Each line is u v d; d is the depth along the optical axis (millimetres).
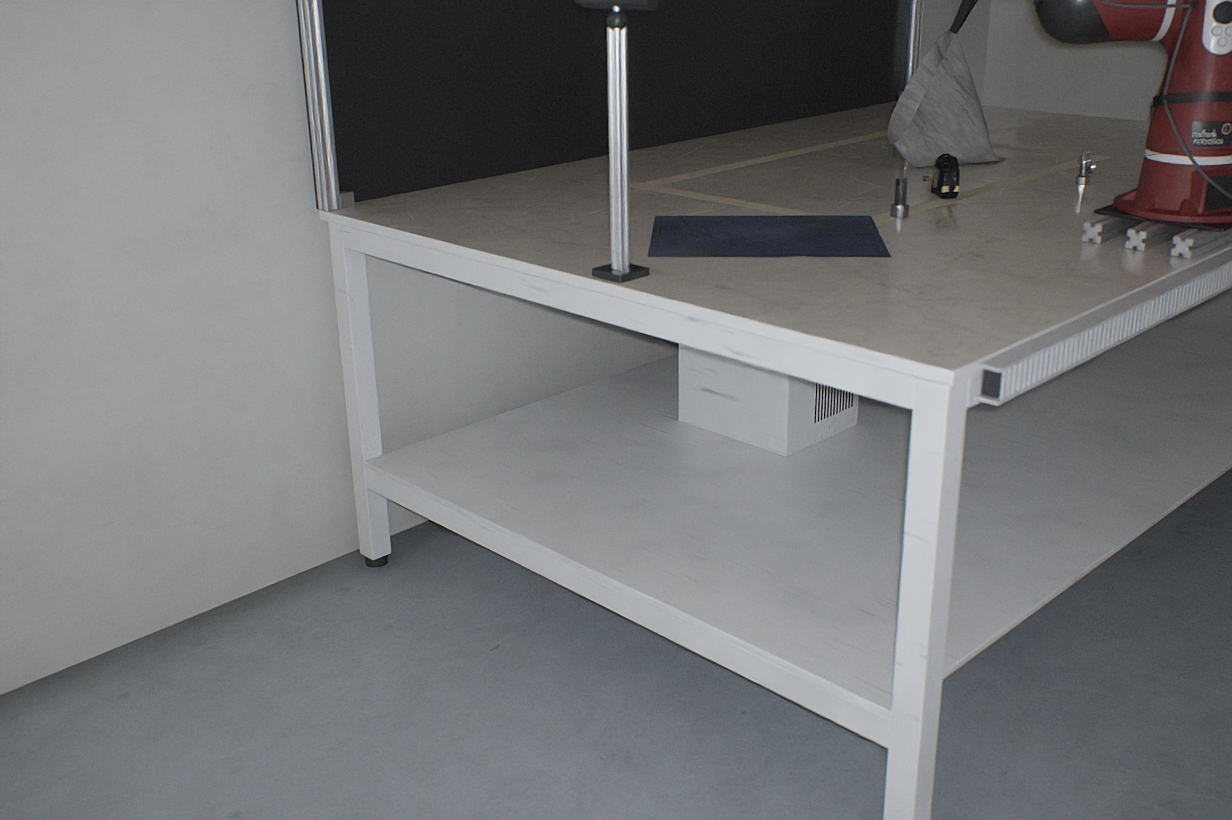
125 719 2066
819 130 3044
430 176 2459
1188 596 2374
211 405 2293
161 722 2057
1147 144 1992
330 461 2512
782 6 3063
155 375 2201
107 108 2031
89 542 2188
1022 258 1890
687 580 1982
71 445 2123
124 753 1981
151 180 2111
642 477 2350
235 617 2365
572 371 2943
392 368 2566
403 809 1844
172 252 2169
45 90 1956
